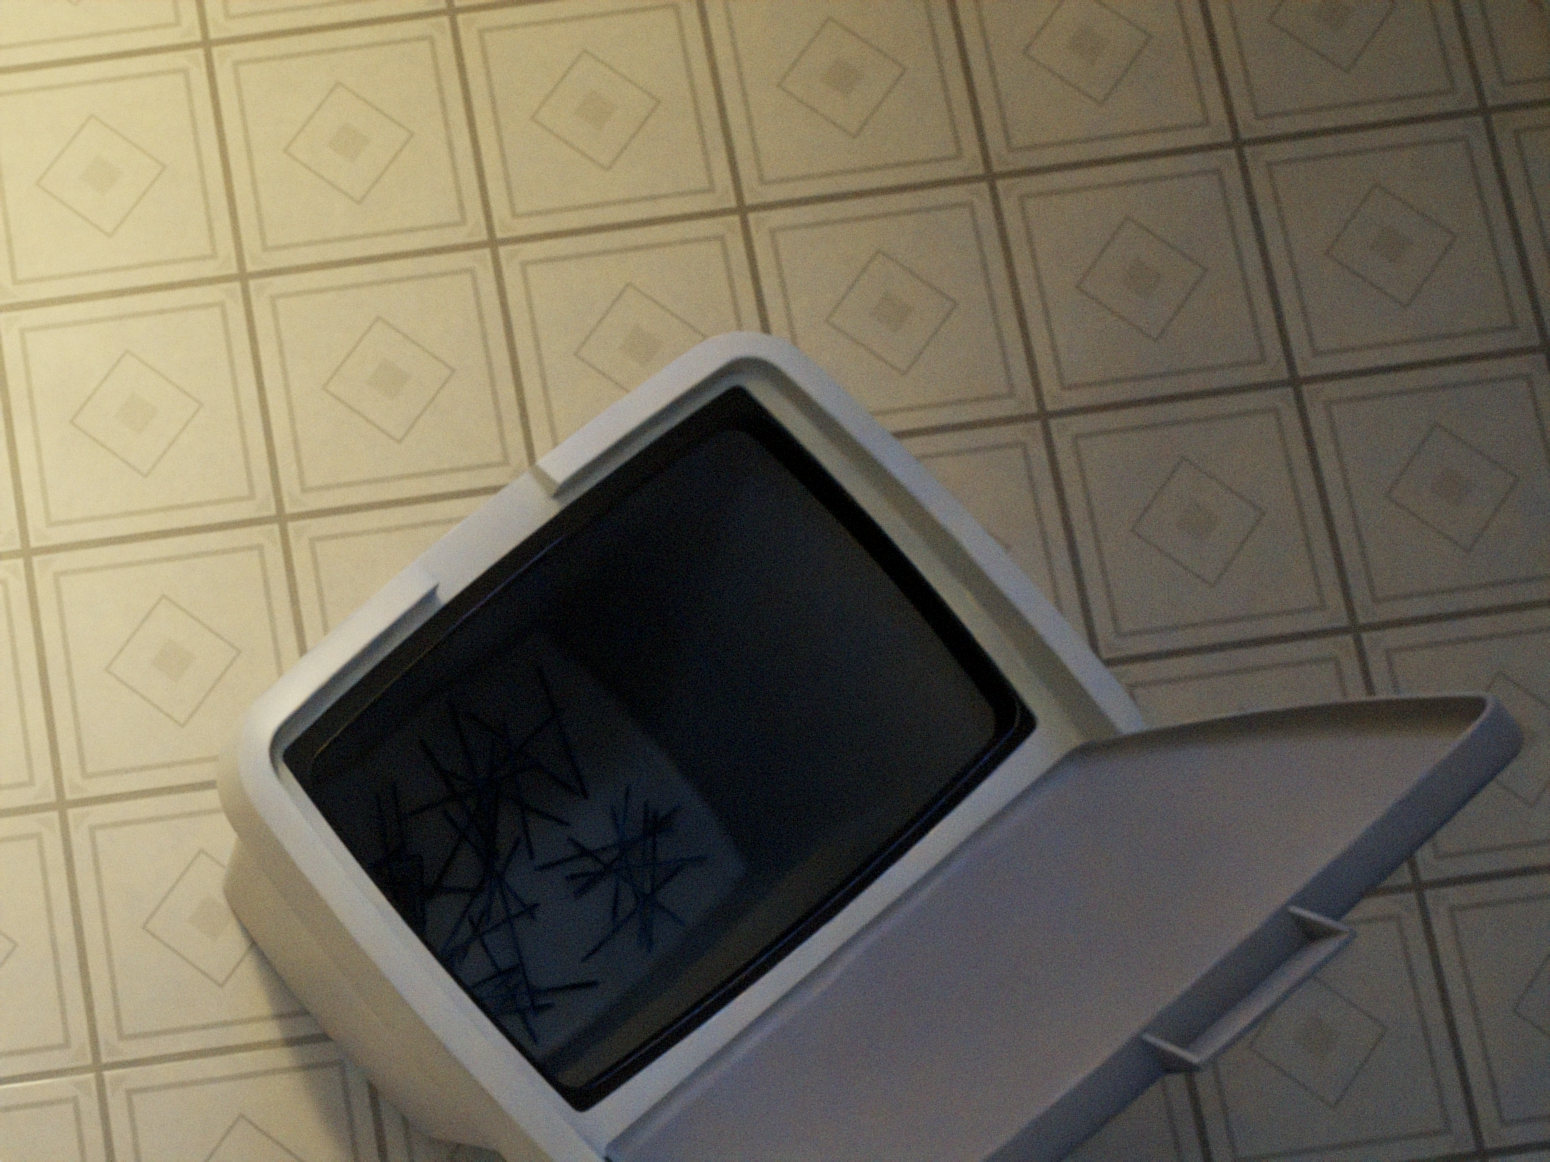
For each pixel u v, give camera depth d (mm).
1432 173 1173
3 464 1154
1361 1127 1090
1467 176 1173
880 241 1170
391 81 1188
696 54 1189
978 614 769
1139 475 1147
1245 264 1166
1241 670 1129
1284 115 1180
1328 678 1128
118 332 1165
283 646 1136
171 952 1110
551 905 1104
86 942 1111
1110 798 713
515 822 1111
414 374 1160
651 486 894
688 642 996
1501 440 1148
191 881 1116
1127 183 1174
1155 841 660
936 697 834
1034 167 1176
